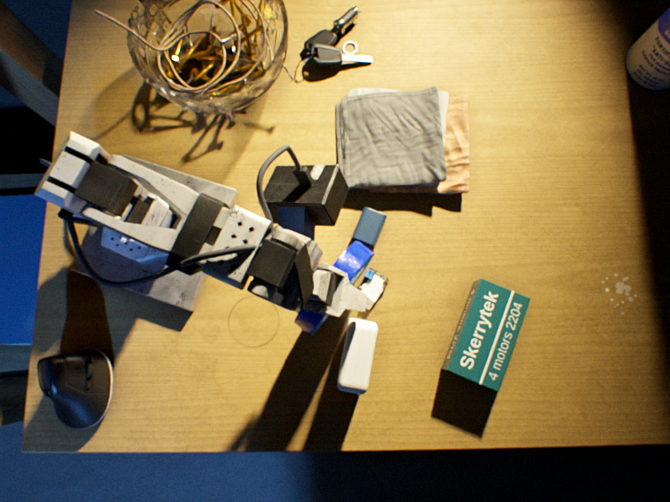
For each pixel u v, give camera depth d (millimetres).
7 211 1142
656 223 568
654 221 569
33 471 1229
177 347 543
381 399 531
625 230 567
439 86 605
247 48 596
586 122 594
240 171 584
